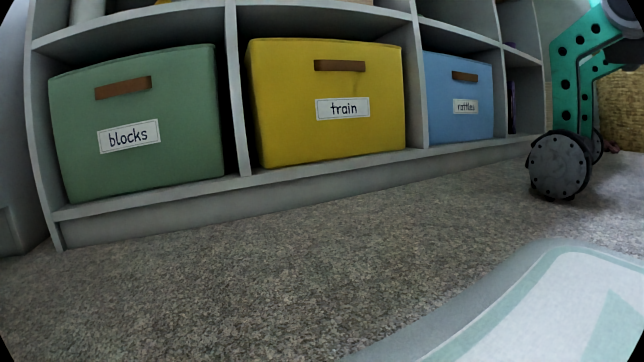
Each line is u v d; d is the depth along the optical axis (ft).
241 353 0.423
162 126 1.006
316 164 1.266
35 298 0.466
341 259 0.771
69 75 0.757
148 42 1.093
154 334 0.451
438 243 0.785
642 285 0.264
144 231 1.025
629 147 1.850
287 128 1.218
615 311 0.258
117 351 0.375
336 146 1.340
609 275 0.356
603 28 0.562
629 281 0.301
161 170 1.044
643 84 1.437
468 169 1.756
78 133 0.839
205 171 1.127
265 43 1.084
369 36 1.610
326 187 1.335
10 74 0.659
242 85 1.622
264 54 1.095
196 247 0.915
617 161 1.464
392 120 1.448
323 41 1.189
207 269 0.753
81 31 0.695
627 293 0.276
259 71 1.107
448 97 1.599
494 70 1.793
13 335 0.286
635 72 1.487
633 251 0.405
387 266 0.701
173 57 0.955
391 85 1.398
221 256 0.839
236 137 1.084
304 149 1.274
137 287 0.632
